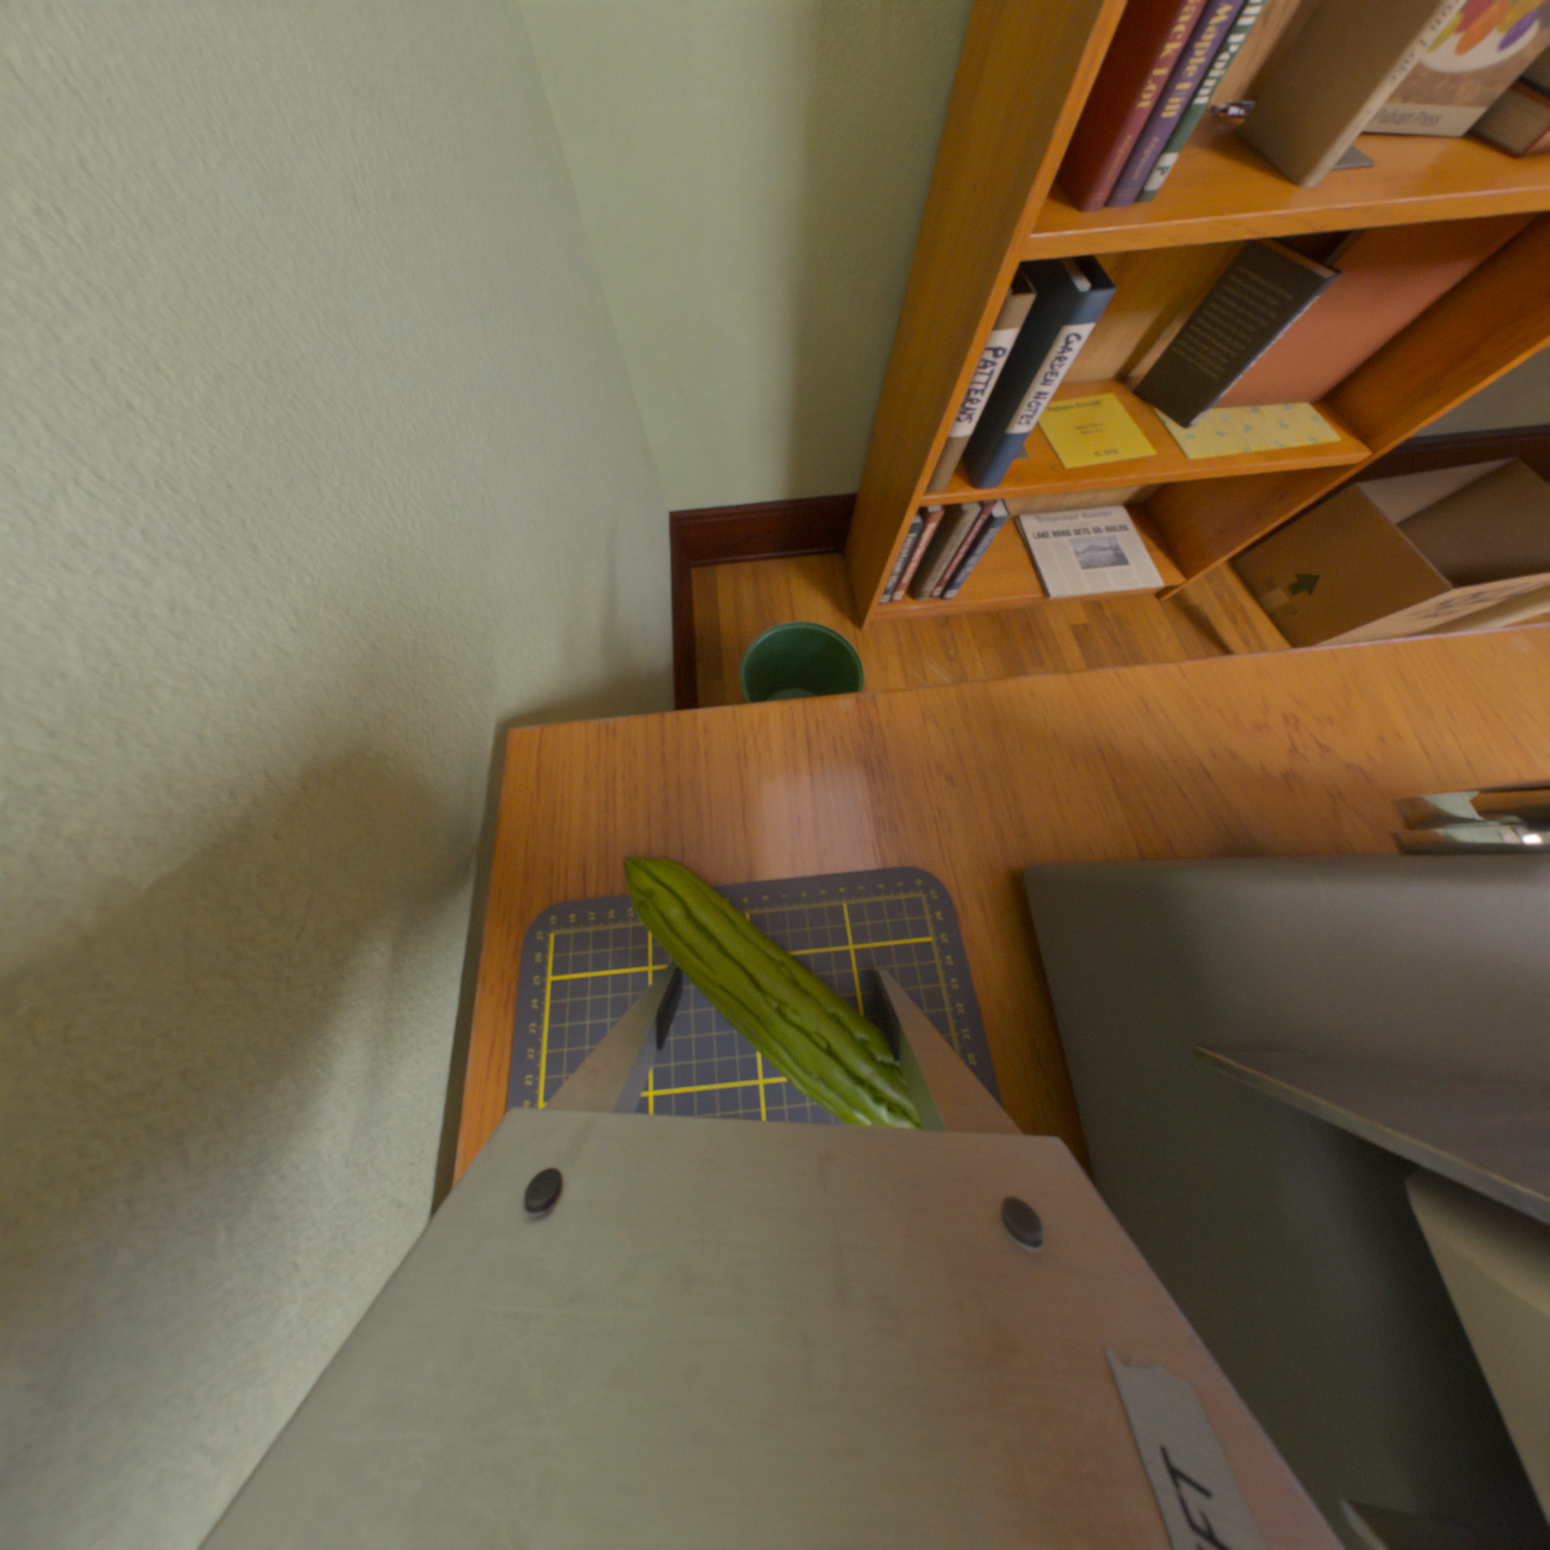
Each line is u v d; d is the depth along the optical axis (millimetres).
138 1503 100
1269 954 102
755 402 824
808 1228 67
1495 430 1059
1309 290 578
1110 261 650
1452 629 734
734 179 554
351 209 198
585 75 472
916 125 527
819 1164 76
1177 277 677
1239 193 436
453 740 229
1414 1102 77
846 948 191
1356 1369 84
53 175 108
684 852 211
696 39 458
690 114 503
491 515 286
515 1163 76
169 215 130
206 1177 117
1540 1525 70
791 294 672
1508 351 593
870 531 958
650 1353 53
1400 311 643
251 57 160
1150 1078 127
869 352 761
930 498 726
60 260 108
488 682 264
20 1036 91
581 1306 57
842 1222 67
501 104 365
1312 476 807
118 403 115
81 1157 97
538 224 418
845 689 884
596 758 230
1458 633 241
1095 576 1048
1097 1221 68
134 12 127
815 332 724
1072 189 437
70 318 108
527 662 313
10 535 96
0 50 102
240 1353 120
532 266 394
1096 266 497
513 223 364
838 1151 79
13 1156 88
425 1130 187
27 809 94
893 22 460
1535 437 1081
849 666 832
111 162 119
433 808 210
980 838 208
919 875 201
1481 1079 83
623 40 454
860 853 208
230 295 145
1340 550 959
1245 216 423
